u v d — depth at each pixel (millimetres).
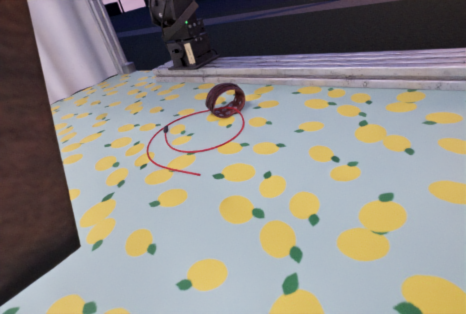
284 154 372
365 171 311
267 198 308
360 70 481
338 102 468
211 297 224
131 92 788
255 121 472
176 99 653
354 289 206
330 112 445
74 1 889
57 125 678
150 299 233
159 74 808
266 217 284
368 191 285
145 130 537
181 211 319
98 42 975
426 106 400
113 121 618
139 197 358
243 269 239
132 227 313
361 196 281
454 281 196
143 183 384
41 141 95
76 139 573
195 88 694
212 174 368
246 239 266
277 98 535
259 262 242
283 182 325
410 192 272
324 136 389
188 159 413
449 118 364
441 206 251
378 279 208
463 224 232
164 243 283
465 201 250
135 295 239
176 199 339
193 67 696
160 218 316
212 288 230
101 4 905
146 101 689
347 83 507
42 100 96
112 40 959
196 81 728
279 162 360
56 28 854
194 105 595
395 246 228
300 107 482
